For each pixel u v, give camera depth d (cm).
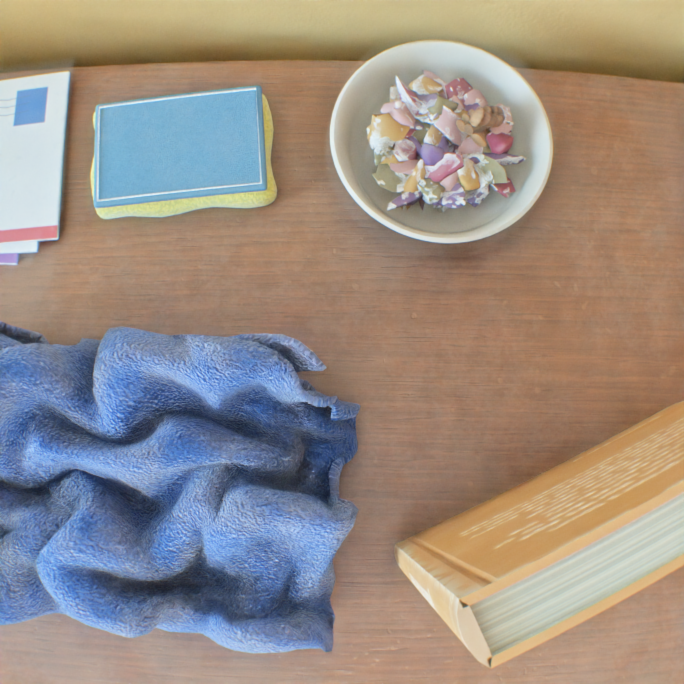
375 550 41.9
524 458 42.7
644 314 44.0
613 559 18.3
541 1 45.0
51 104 46.1
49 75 46.5
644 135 46.0
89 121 46.8
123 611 35.3
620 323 43.9
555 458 42.6
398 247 44.9
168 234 45.3
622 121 46.2
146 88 47.1
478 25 48.2
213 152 43.9
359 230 45.1
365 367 43.7
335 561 41.9
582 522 20.1
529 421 43.0
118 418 36.6
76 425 38.7
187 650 41.1
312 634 35.8
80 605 34.7
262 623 35.5
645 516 18.5
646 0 43.6
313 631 35.9
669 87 46.7
